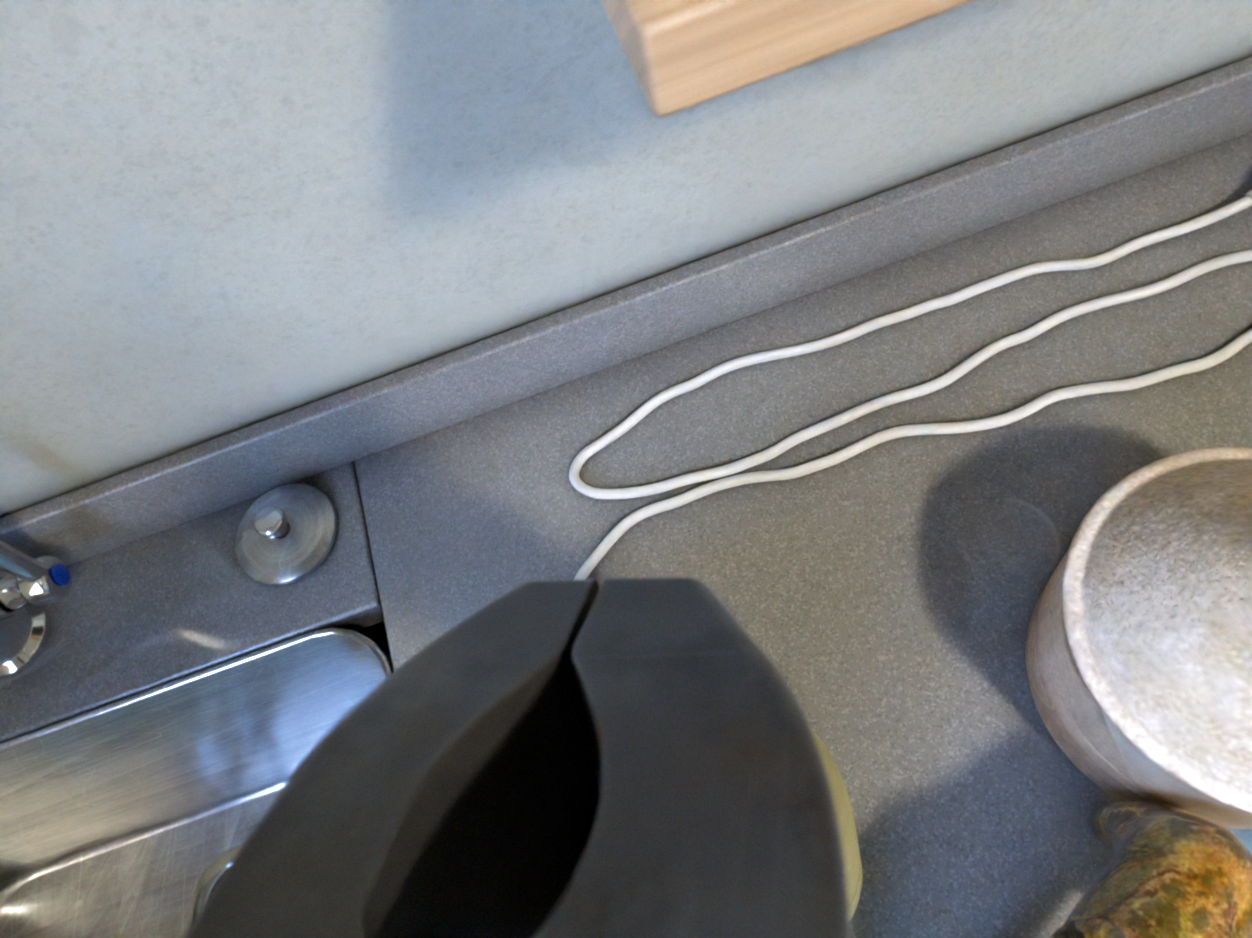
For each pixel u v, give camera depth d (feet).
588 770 0.445
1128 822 1.231
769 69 0.474
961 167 1.728
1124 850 1.168
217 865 2.390
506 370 1.807
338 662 1.917
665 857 0.284
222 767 2.240
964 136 1.684
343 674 1.977
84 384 1.553
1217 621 1.093
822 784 0.307
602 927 0.266
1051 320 1.755
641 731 0.339
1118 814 1.276
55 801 2.109
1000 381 1.743
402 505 1.862
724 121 1.475
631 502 1.774
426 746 0.345
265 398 1.730
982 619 1.564
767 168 1.600
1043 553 1.592
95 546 1.908
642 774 0.317
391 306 1.615
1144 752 1.157
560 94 1.334
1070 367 1.729
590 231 1.603
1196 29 1.623
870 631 1.589
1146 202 1.851
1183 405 1.659
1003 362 1.758
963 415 1.727
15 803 2.050
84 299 1.396
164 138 1.205
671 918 0.265
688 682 0.367
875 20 0.468
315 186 1.344
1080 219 1.861
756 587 1.658
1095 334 1.749
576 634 0.434
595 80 1.331
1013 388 1.732
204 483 1.830
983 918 1.380
